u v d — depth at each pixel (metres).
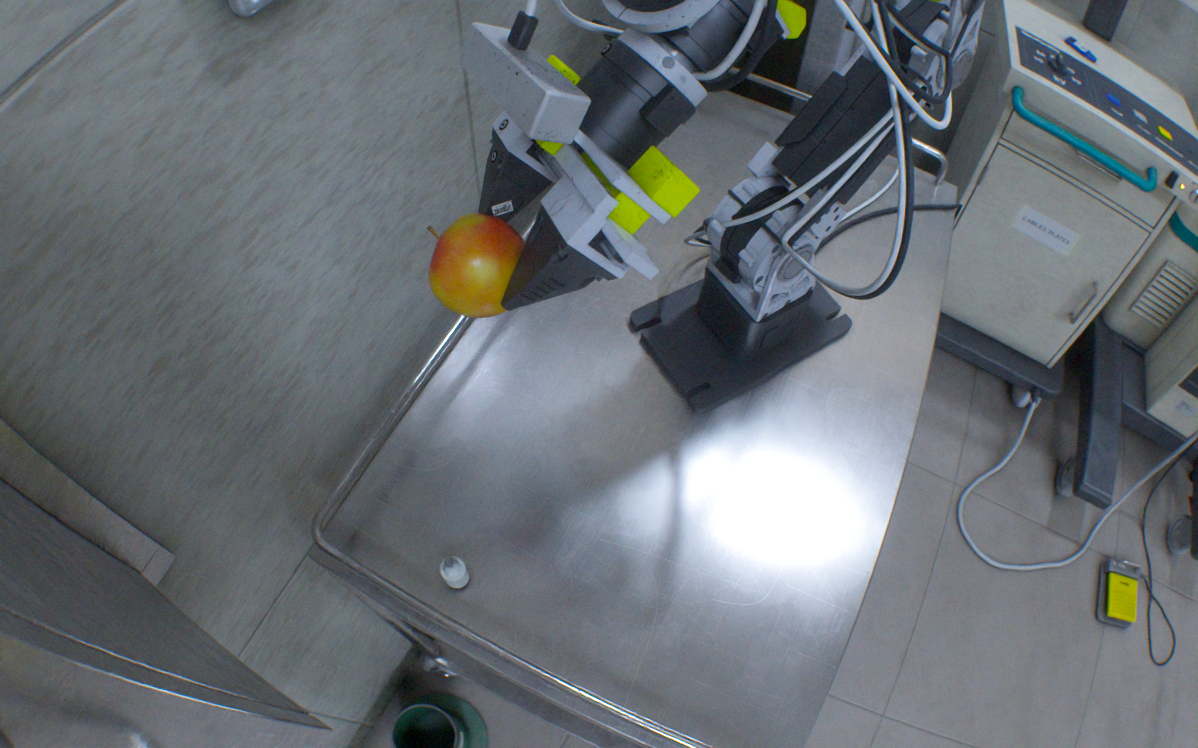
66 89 0.274
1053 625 1.244
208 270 0.438
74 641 0.186
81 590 0.255
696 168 0.835
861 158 0.480
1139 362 1.383
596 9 0.827
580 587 0.563
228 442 0.530
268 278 0.503
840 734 1.179
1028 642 1.232
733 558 0.572
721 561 0.571
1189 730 0.983
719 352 0.675
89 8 0.262
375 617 0.998
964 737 1.133
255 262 0.482
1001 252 1.303
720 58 0.338
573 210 0.335
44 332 0.321
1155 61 1.092
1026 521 1.401
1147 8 1.011
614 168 0.324
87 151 0.305
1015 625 1.261
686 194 0.340
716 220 0.568
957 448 1.525
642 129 0.353
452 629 0.498
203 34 0.343
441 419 0.652
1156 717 1.038
